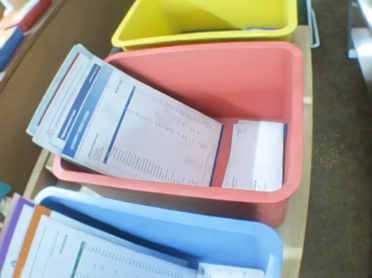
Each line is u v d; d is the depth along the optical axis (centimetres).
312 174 113.7
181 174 60.1
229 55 54.5
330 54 142.3
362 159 109.4
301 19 137.9
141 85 62.2
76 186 74.1
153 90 63.3
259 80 57.9
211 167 64.1
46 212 46.6
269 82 57.6
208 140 66.0
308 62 73.0
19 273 40.8
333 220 101.5
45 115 49.5
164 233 45.5
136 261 50.1
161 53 58.1
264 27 81.6
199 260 55.1
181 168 60.5
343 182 107.6
